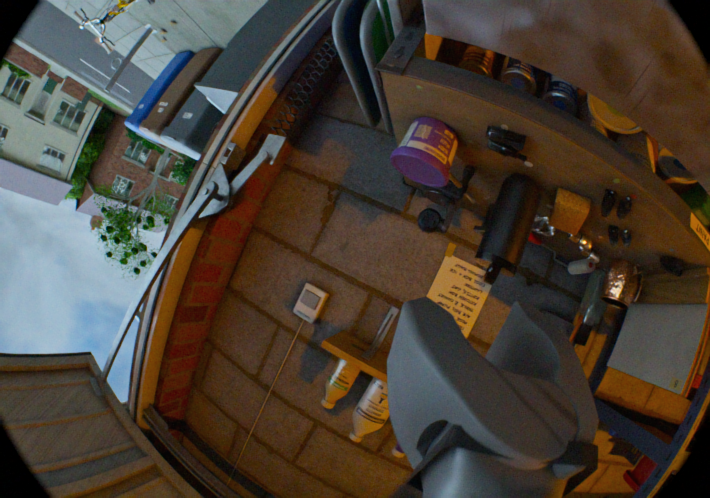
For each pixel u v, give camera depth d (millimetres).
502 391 88
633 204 238
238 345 805
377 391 567
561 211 354
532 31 141
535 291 614
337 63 840
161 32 1620
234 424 765
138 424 613
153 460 513
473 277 664
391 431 645
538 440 64
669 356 202
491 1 136
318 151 842
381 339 696
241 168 708
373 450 644
